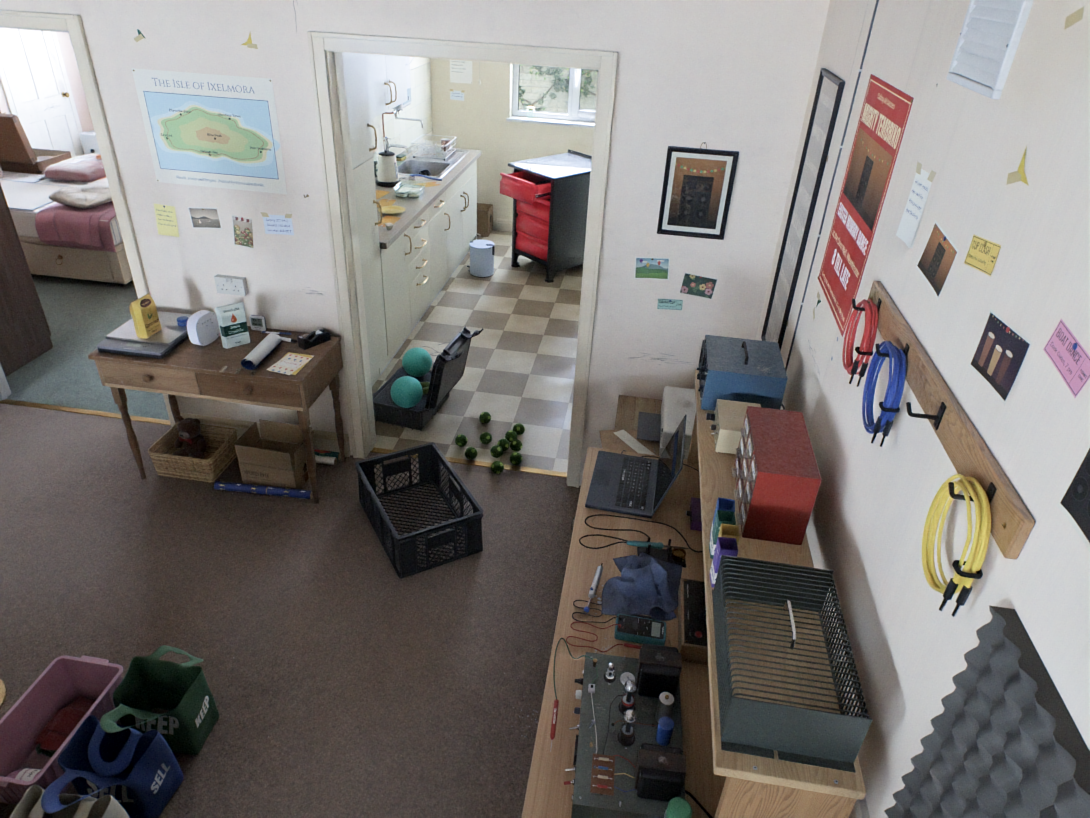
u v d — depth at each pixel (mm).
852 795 1278
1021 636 951
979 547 1038
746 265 3121
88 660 2563
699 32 2705
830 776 1293
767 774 1290
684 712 1833
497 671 2838
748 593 1625
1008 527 1000
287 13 2894
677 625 2072
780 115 2804
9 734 2378
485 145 6947
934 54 1531
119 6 2981
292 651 2874
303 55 2966
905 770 1266
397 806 2375
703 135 2884
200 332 3391
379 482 3662
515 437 4137
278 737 2561
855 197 1981
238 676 2766
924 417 1255
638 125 2903
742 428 2006
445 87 6736
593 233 3138
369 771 2471
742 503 1869
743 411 2174
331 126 3080
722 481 2015
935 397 1283
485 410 4448
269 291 3551
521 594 3184
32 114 6962
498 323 5498
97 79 3150
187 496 3641
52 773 2272
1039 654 926
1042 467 968
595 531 2396
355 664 2836
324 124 3080
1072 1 1030
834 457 1892
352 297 3514
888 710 1367
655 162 2964
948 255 1340
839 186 2162
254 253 3459
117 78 3134
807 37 2659
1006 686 938
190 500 3616
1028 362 1032
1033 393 1010
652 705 1768
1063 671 876
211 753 2500
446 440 4157
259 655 2851
